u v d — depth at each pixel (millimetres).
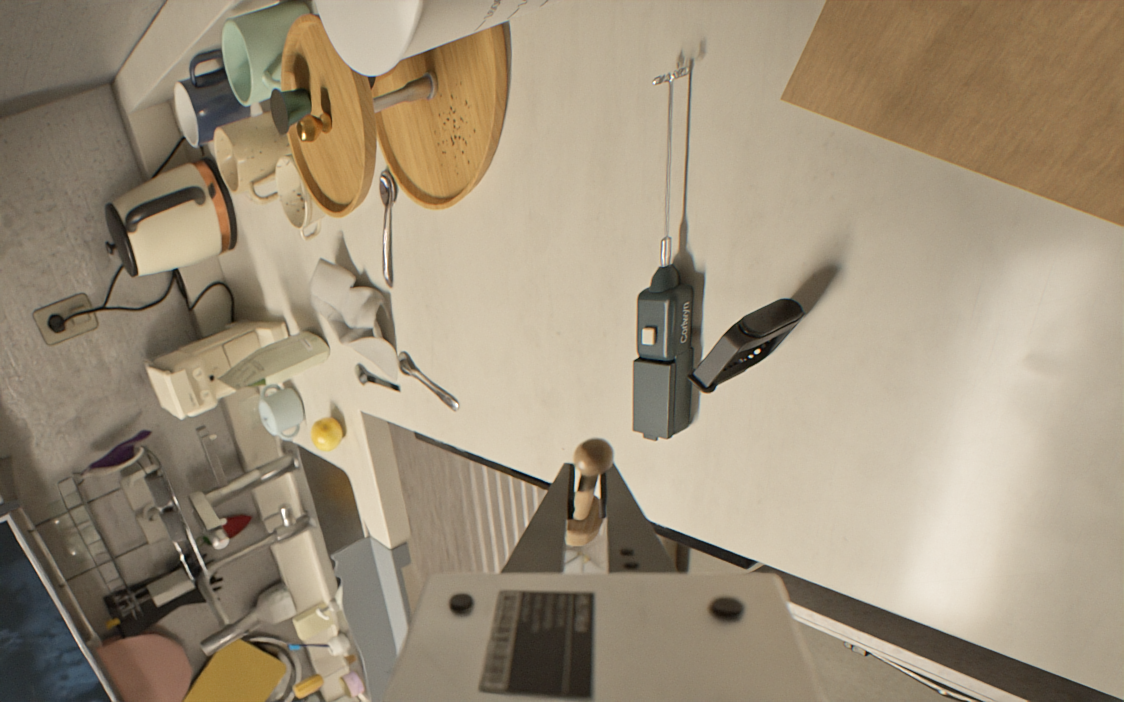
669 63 432
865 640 541
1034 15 288
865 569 462
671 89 426
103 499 1616
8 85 1019
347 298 915
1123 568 341
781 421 470
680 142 448
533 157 563
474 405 803
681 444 555
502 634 149
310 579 1877
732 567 1575
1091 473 337
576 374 628
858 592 474
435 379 856
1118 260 298
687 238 473
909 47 327
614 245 529
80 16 818
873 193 366
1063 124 294
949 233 345
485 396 775
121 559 1700
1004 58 301
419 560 1331
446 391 845
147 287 1454
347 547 1318
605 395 607
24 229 1325
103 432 1549
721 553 655
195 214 1197
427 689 140
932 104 329
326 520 1667
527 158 569
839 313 407
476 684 138
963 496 391
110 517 1642
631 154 483
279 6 747
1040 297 325
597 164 511
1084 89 285
